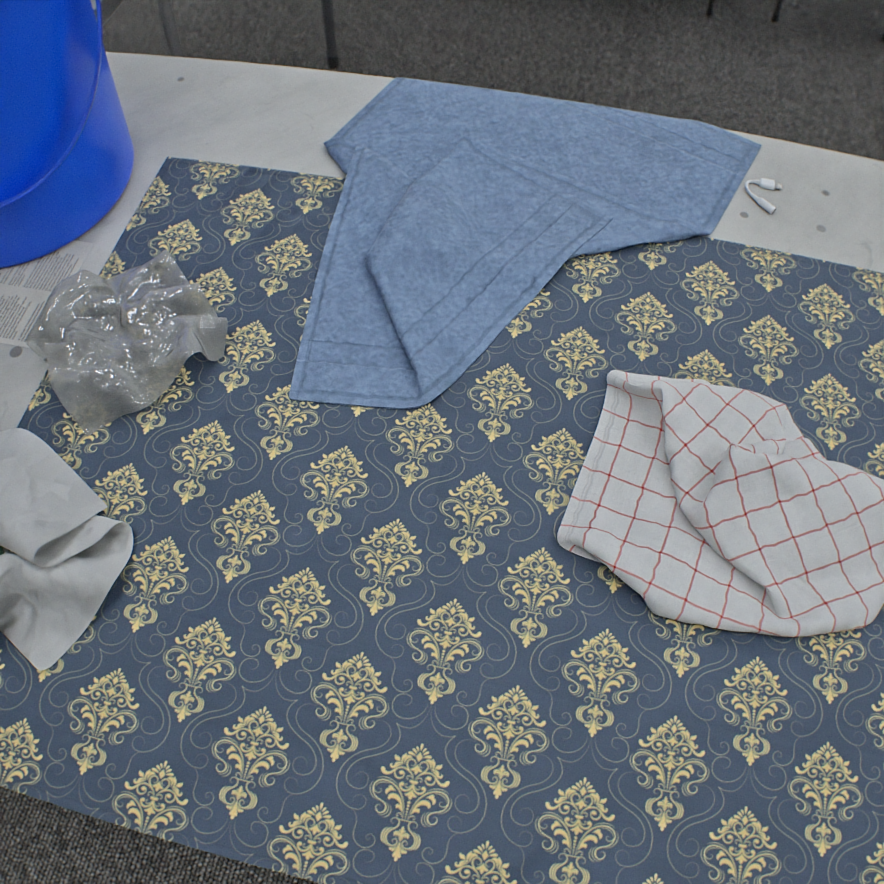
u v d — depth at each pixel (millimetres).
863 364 720
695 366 718
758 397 680
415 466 671
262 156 857
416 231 762
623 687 581
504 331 737
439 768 554
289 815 538
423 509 652
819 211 818
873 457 672
